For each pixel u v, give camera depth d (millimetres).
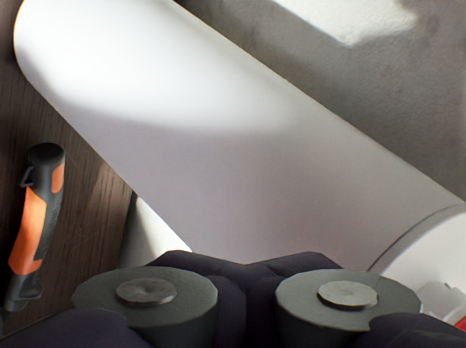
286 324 91
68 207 469
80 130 338
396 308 92
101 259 518
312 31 366
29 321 505
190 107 282
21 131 413
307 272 102
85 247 500
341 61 355
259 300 96
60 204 463
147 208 511
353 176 244
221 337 93
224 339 93
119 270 102
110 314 87
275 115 270
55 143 434
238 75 289
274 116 269
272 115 270
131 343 84
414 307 92
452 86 311
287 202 245
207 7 426
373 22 337
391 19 329
